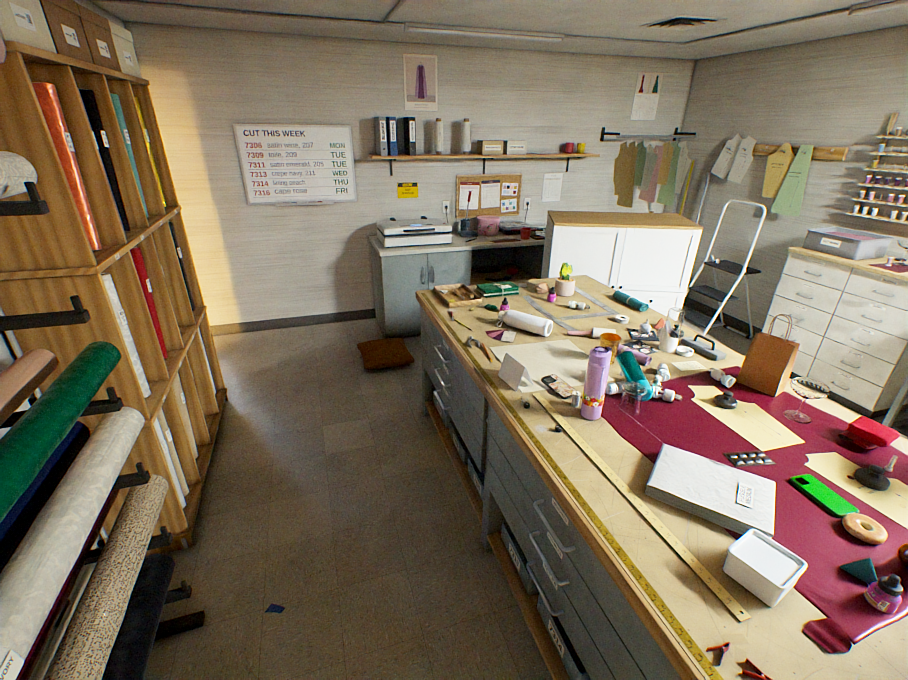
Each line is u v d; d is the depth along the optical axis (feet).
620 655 3.607
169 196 8.604
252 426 9.809
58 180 4.648
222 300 13.603
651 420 5.183
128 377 5.674
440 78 12.890
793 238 12.761
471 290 8.895
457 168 14.108
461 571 6.686
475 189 14.528
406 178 13.757
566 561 4.290
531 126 14.275
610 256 10.891
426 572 6.666
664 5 8.317
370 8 8.719
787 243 12.934
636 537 3.712
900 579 3.415
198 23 10.397
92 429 5.776
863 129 10.932
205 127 11.682
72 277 5.040
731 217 14.502
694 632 3.030
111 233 5.888
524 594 5.940
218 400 10.127
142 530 4.994
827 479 4.358
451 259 13.103
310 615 6.077
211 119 11.650
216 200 12.447
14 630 3.077
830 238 10.678
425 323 8.710
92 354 4.653
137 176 7.272
